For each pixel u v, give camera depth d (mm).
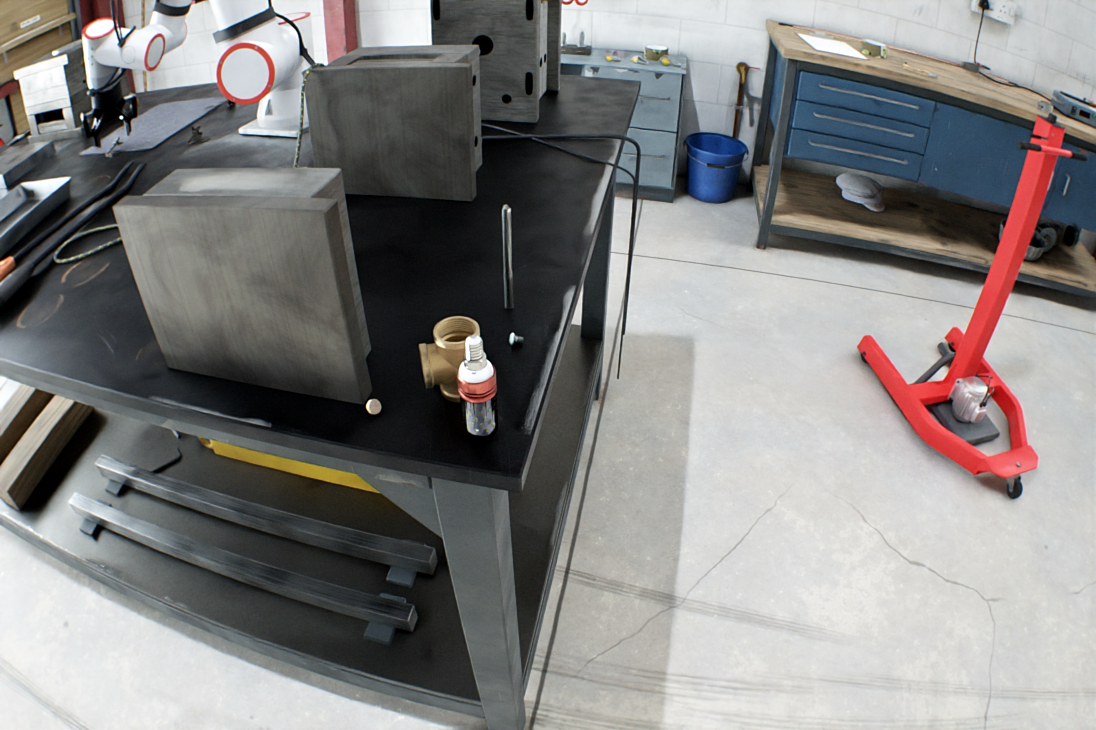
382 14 2854
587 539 1539
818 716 1161
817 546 1514
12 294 719
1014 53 2333
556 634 1338
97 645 1165
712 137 2967
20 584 1237
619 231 2692
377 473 627
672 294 2344
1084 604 1276
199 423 576
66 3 2616
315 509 1305
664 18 2679
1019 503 1579
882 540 1517
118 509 1243
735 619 1364
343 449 549
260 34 925
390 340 658
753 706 1193
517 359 639
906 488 1650
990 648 1232
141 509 1253
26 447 1257
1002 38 2308
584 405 1578
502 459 540
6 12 2161
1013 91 2193
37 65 1173
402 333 667
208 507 1233
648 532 1557
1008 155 2090
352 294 530
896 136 2179
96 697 1057
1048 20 2160
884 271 2548
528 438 560
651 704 1208
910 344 2162
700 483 1678
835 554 1492
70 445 1377
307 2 2842
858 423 1851
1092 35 2108
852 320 2261
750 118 2904
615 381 1979
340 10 2700
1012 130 2022
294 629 1080
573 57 2648
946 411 1835
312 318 528
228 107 1332
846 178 2724
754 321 2234
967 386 1740
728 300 2327
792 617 1361
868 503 1614
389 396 594
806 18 2535
